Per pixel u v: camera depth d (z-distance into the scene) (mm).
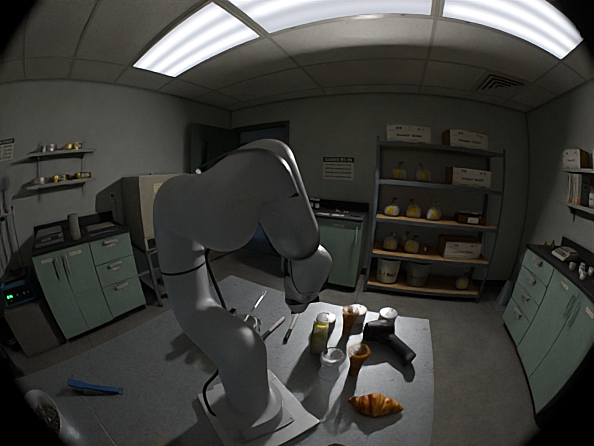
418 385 329
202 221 167
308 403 331
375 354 477
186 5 714
